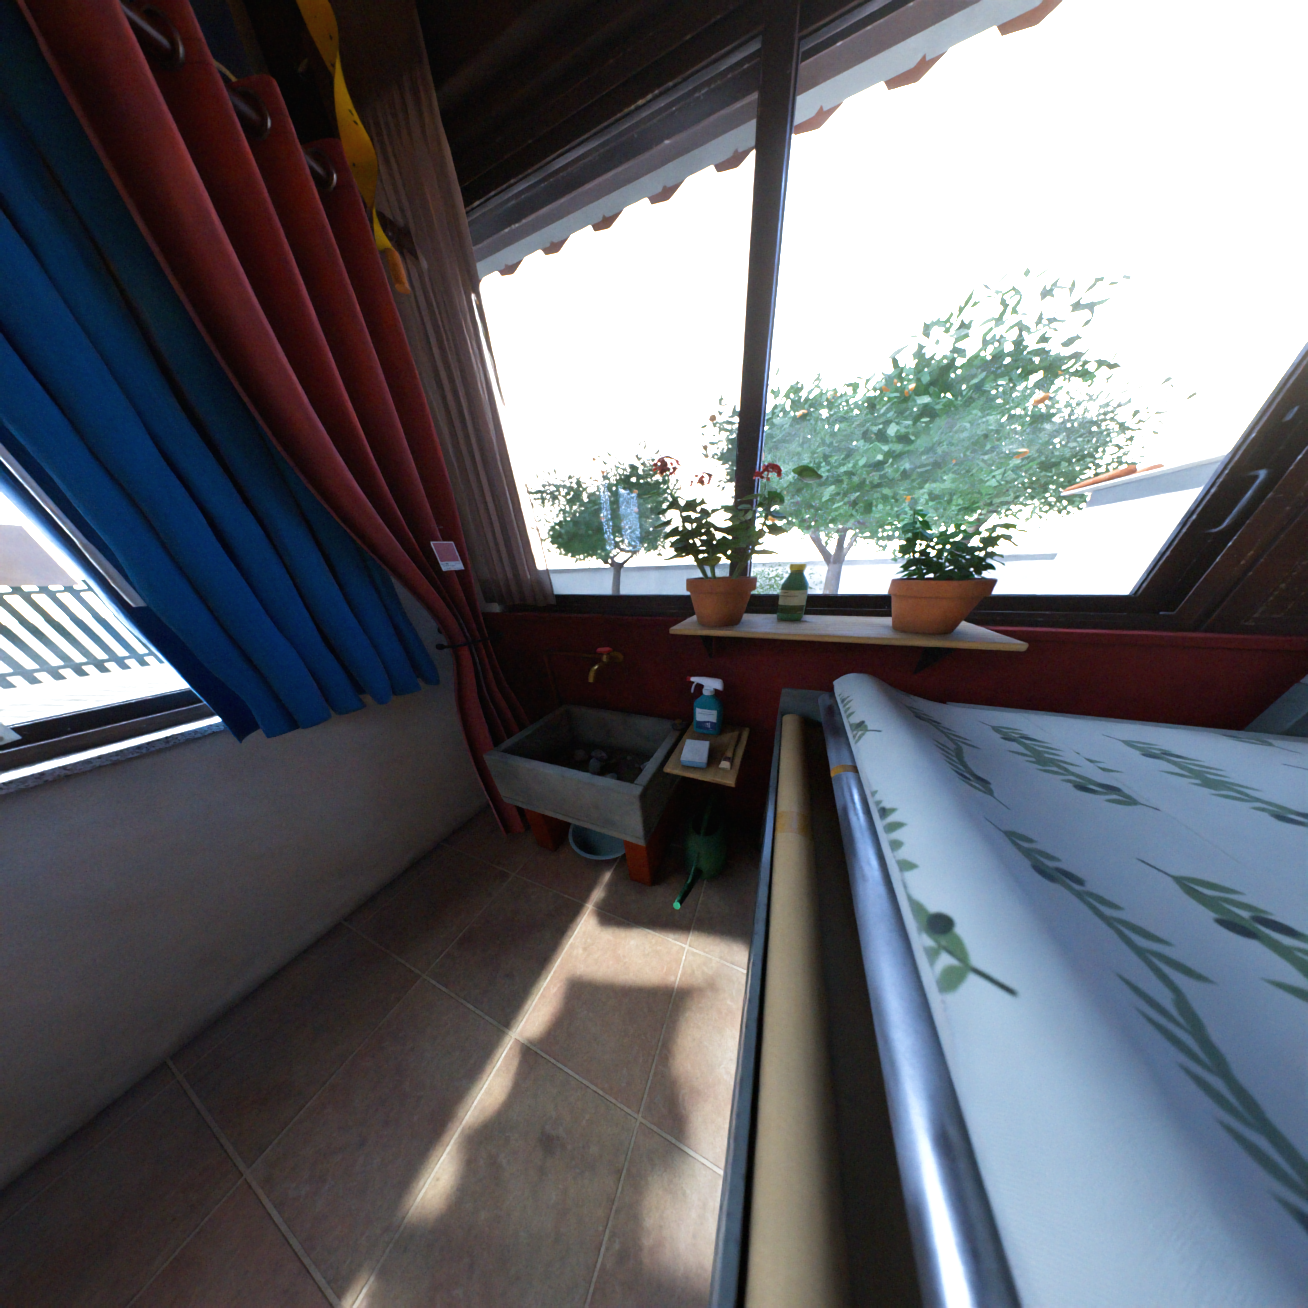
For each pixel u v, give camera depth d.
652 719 1.068
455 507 0.789
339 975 0.805
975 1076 0.162
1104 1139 0.130
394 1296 0.445
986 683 0.696
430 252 0.633
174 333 0.470
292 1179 0.534
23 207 0.377
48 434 0.410
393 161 0.582
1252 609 0.531
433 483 0.760
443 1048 0.676
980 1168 0.154
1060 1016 0.164
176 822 0.642
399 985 0.782
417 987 0.777
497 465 0.793
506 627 1.155
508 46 0.502
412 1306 0.439
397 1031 0.703
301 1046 0.685
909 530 0.528
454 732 1.183
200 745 0.655
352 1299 0.444
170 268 0.442
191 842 0.662
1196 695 0.585
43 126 0.378
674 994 0.750
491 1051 0.669
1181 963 0.226
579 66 0.509
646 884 0.999
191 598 0.528
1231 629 0.550
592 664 1.091
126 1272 0.466
